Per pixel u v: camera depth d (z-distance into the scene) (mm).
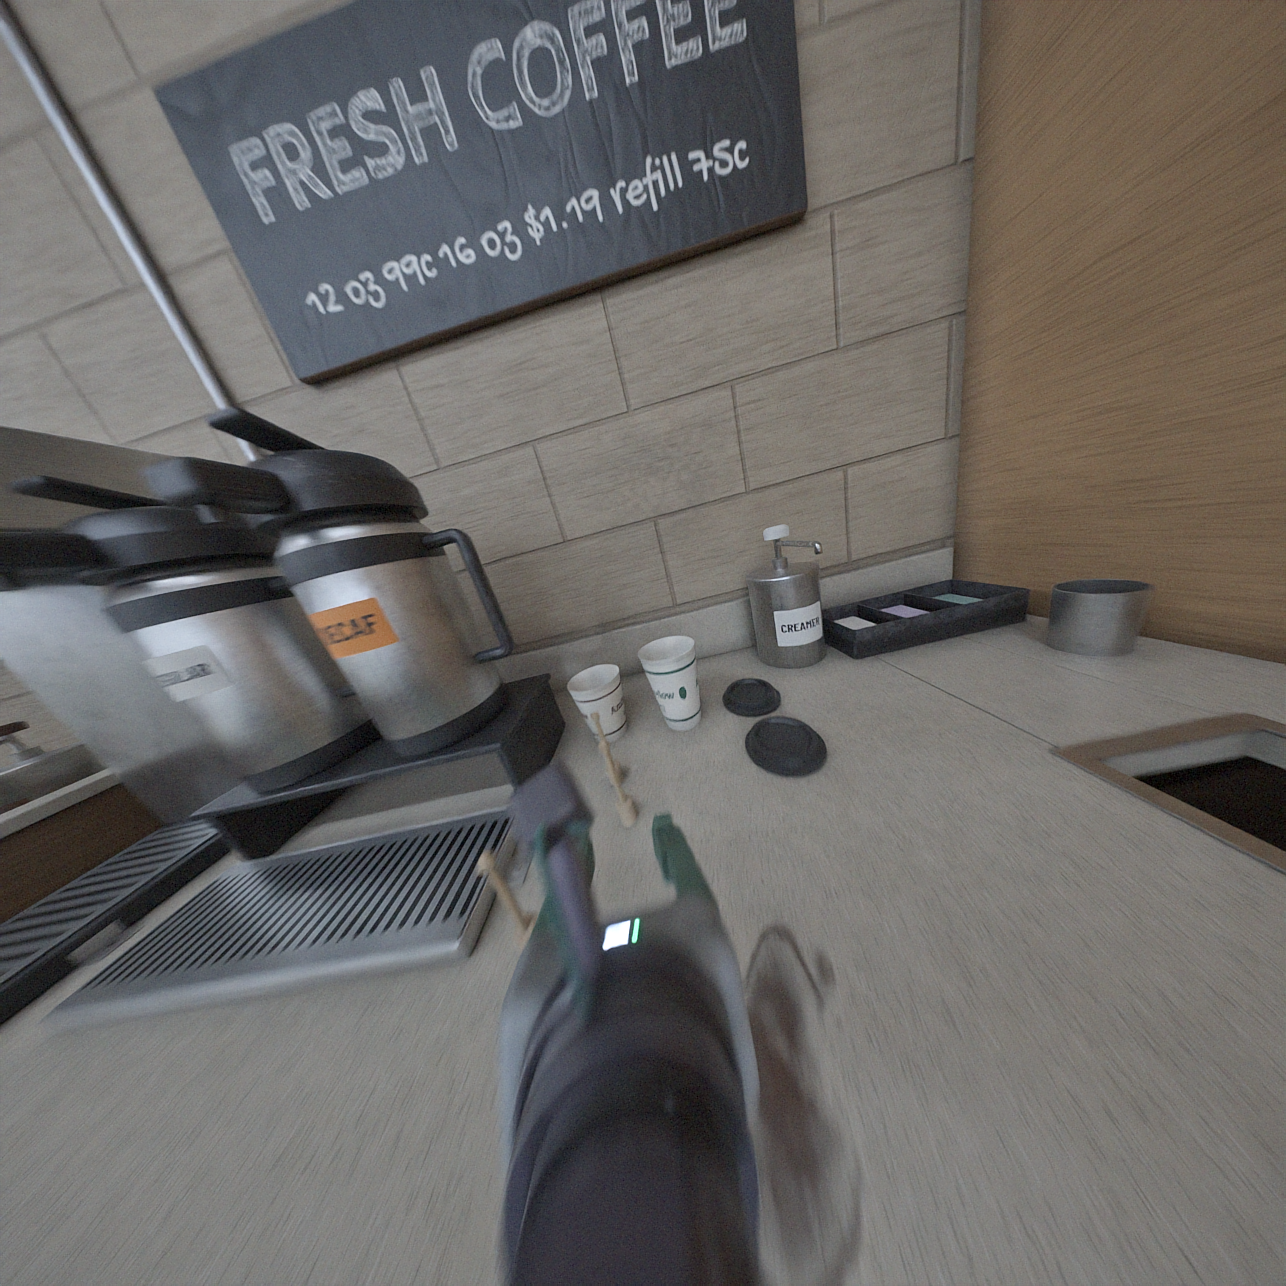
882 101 431
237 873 375
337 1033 221
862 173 454
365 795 504
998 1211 118
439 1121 172
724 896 240
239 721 345
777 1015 177
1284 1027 137
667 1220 52
